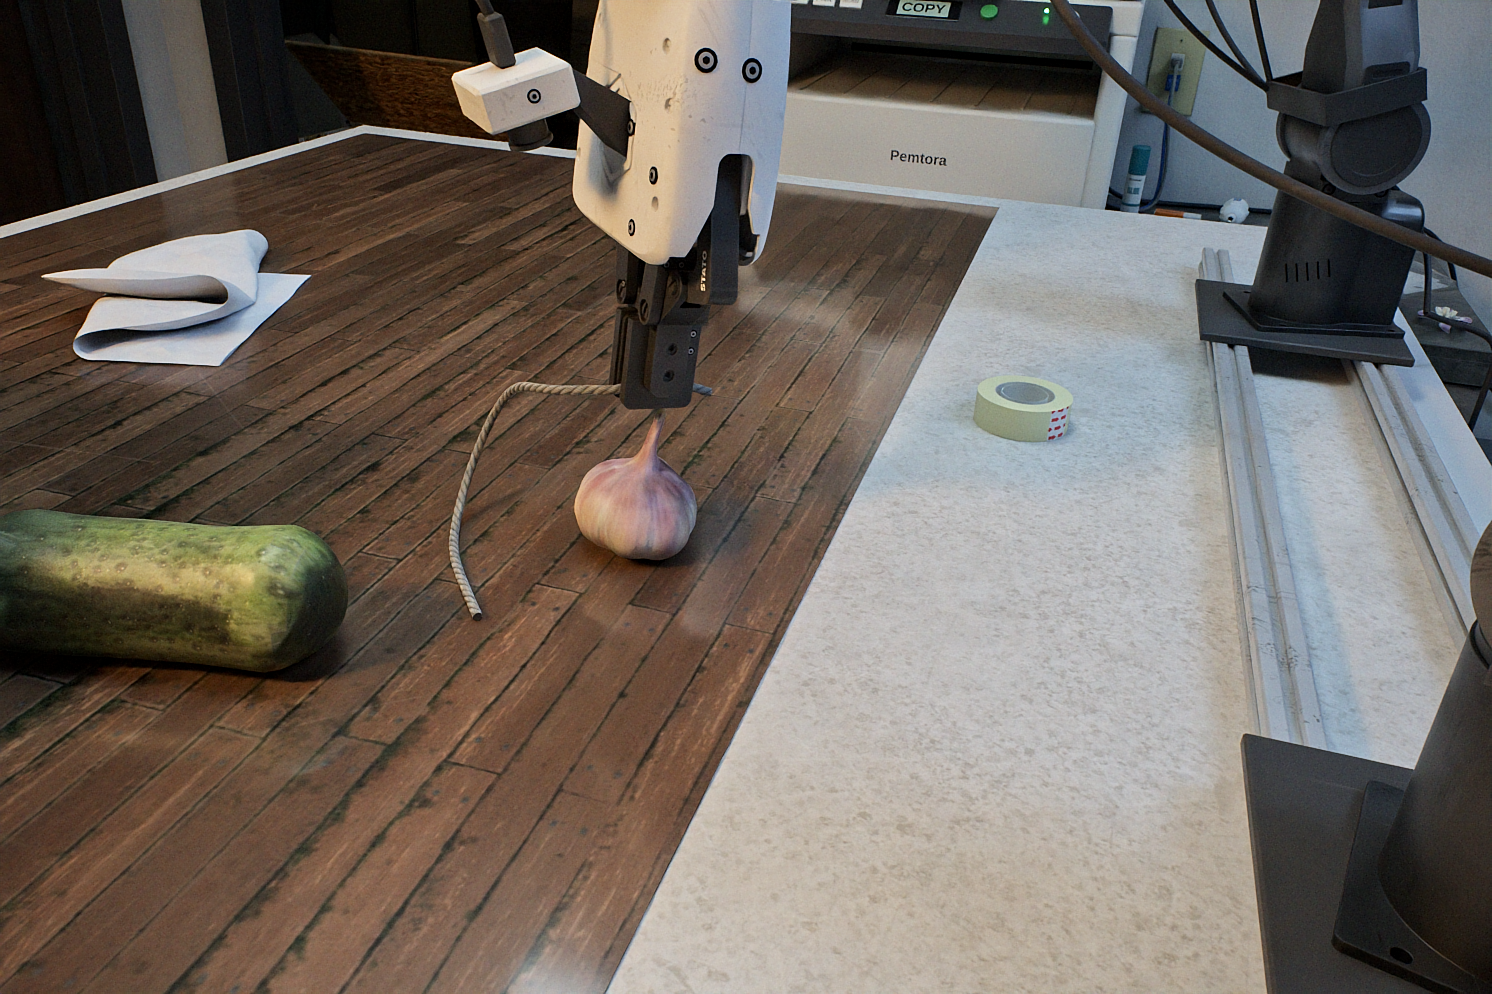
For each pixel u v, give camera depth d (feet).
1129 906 1.208
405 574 1.698
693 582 1.713
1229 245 3.521
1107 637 1.640
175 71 7.220
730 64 1.356
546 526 1.839
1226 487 2.019
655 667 1.525
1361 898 1.100
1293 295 2.565
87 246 2.994
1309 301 2.556
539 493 1.935
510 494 1.927
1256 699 1.484
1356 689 1.560
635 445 2.113
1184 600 1.736
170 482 1.912
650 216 1.429
